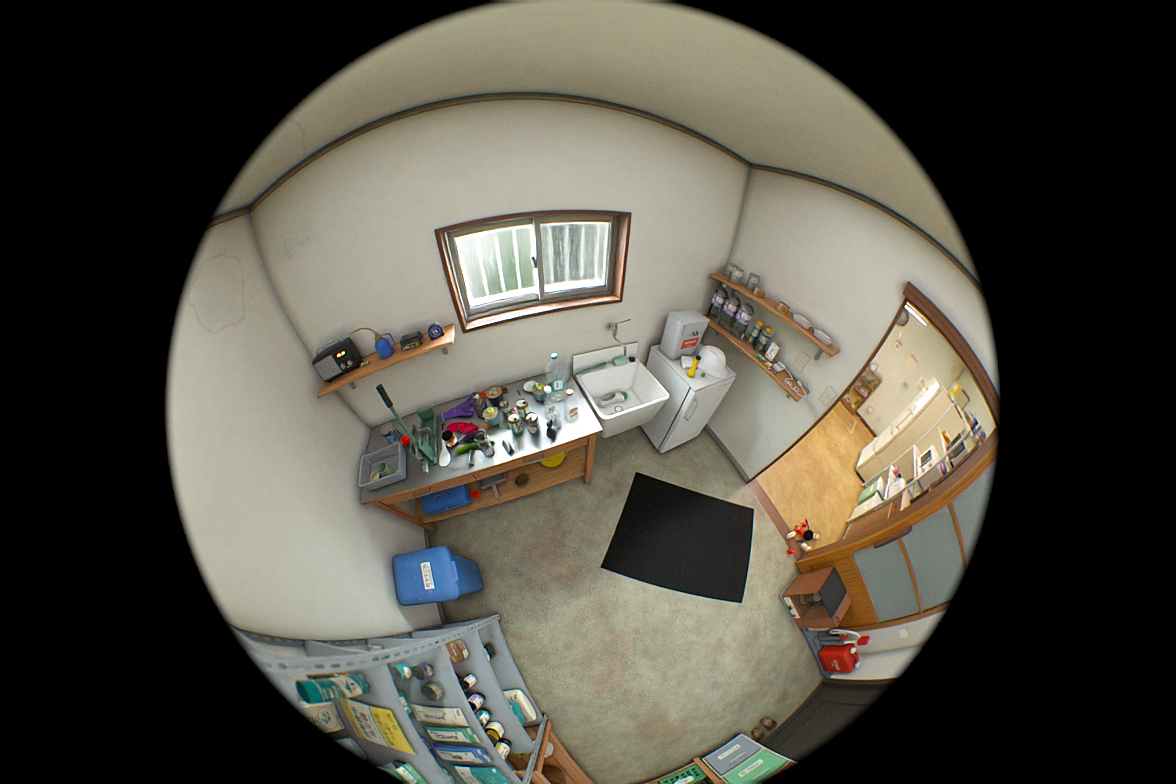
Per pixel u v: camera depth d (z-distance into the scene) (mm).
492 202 668
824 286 745
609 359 1614
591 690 754
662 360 1565
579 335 1383
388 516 1045
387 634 503
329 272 499
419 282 777
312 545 405
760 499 1638
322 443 675
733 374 1457
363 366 794
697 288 1433
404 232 590
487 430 1181
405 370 1037
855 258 485
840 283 641
